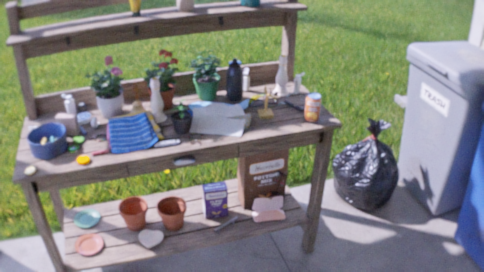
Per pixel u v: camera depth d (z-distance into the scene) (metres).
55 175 1.507
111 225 2.114
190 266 2.216
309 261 2.253
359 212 2.589
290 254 2.299
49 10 1.654
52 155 1.575
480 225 2.065
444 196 2.407
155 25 1.863
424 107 2.380
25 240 2.300
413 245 2.328
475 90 1.920
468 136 2.140
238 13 1.808
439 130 2.287
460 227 2.247
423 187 2.560
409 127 2.580
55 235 2.358
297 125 1.816
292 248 2.338
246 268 2.212
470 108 2.011
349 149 2.581
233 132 1.753
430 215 2.546
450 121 2.173
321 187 2.047
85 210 2.184
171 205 2.138
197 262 2.242
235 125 1.790
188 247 2.006
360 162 2.481
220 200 2.129
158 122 1.817
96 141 1.686
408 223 2.491
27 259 2.174
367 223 2.503
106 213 2.191
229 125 1.793
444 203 2.457
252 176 2.137
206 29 1.955
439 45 2.336
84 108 1.934
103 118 1.852
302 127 1.802
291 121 1.844
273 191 2.122
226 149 1.750
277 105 1.967
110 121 1.743
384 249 2.313
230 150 1.760
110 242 2.011
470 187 2.107
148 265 2.210
